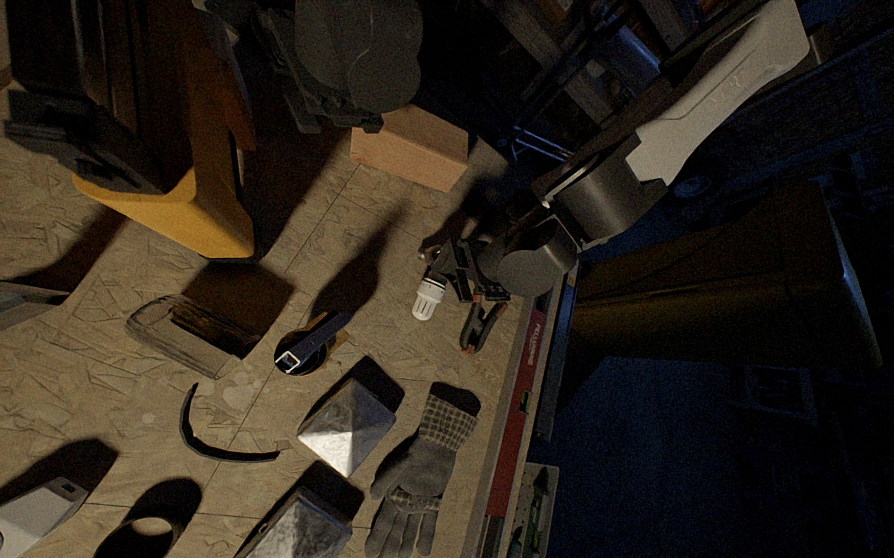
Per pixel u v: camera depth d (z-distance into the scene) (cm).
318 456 33.2
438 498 39.0
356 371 38.4
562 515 174.9
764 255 113.5
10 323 23.8
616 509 203.0
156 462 27.3
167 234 21.5
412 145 39.4
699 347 156.3
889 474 399.6
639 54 135.3
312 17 18.3
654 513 227.0
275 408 33.0
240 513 29.9
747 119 261.1
